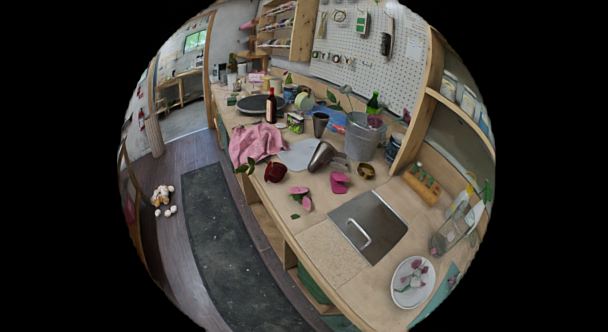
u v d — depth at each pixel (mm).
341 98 1007
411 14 317
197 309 634
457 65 313
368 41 661
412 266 305
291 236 402
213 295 811
